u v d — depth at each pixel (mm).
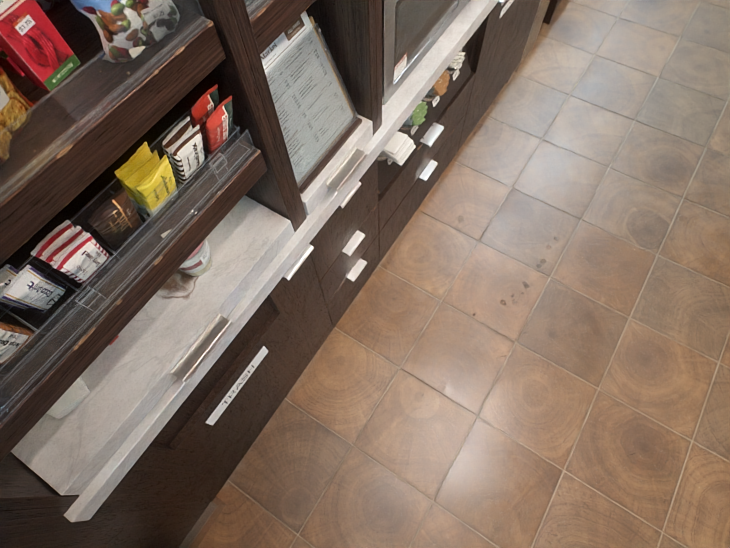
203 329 847
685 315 1736
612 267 1828
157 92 525
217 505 1425
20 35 454
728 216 1910
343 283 1478
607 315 1744
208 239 919
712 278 1796
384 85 1058
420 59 1166
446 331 1734
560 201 1966
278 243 935
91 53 525
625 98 2199
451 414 1606
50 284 564
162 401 842
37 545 756
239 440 1357
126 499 930
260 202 955
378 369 1680
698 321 1725
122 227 609
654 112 2157
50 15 554
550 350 1692
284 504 1502
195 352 838
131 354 822
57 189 479
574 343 1701
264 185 868
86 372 811
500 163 2061
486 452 1550
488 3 1286
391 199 1477
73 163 480
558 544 1434
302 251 1019
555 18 2450
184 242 697
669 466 1520
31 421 613
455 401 1624
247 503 1506
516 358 1683
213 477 1321
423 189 1779
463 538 1447
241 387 1162
